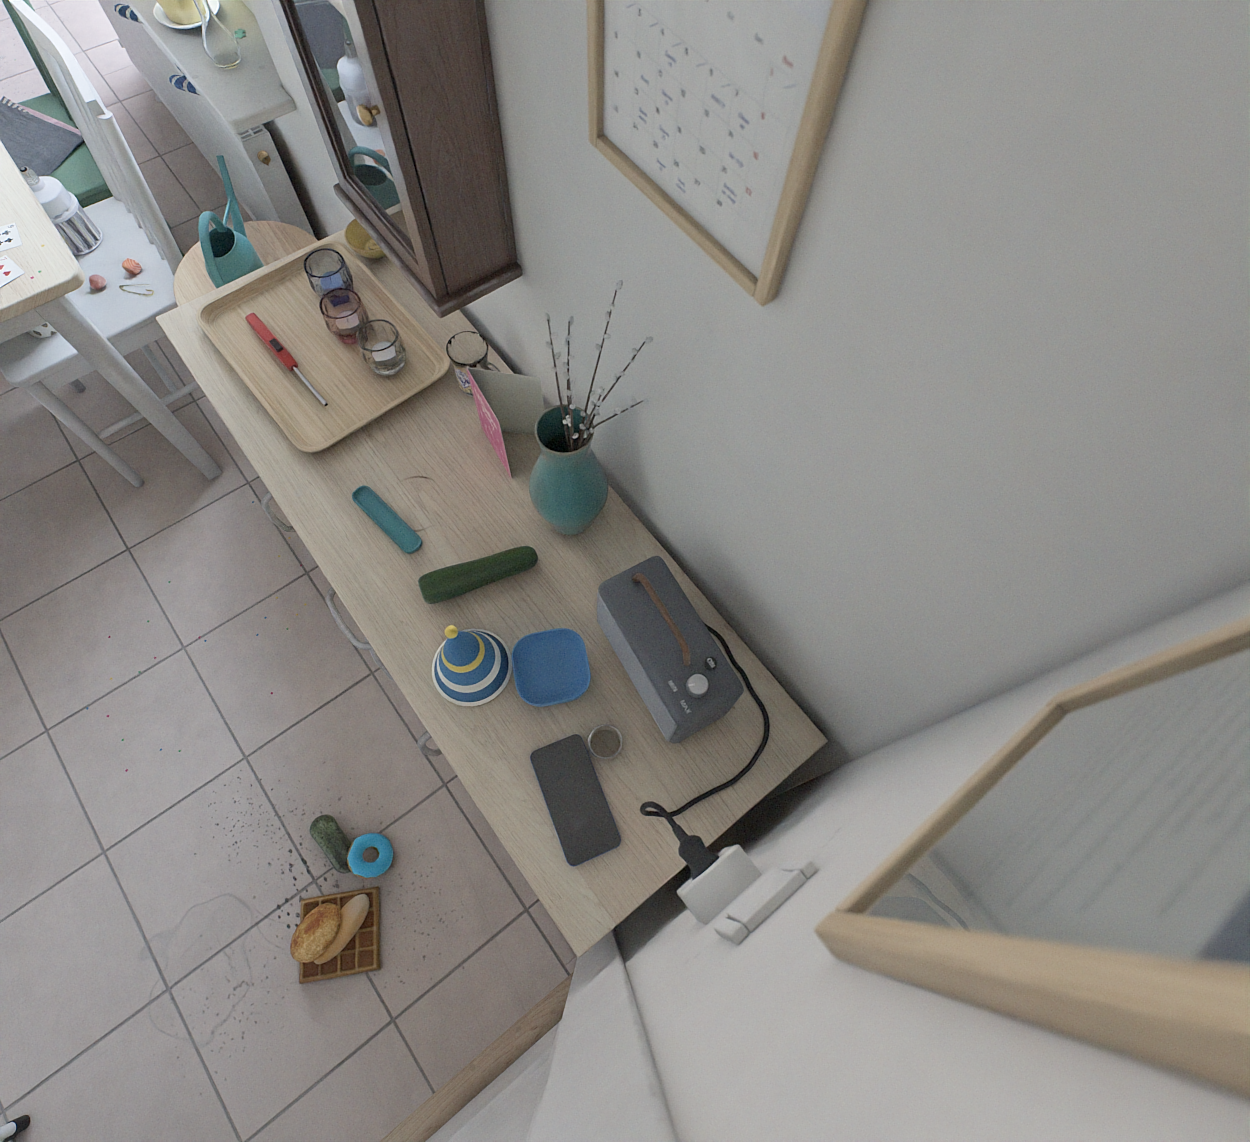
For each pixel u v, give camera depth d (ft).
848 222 1.529
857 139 1.397
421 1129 4.661
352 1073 4.777
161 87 7.100
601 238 2.410
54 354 5.149
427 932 5.126
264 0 3.909
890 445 1.821
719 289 2.035
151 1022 4.836
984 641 1.962
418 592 3.366
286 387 3.770
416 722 5.708
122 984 4.913
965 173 1.260
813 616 2.721
